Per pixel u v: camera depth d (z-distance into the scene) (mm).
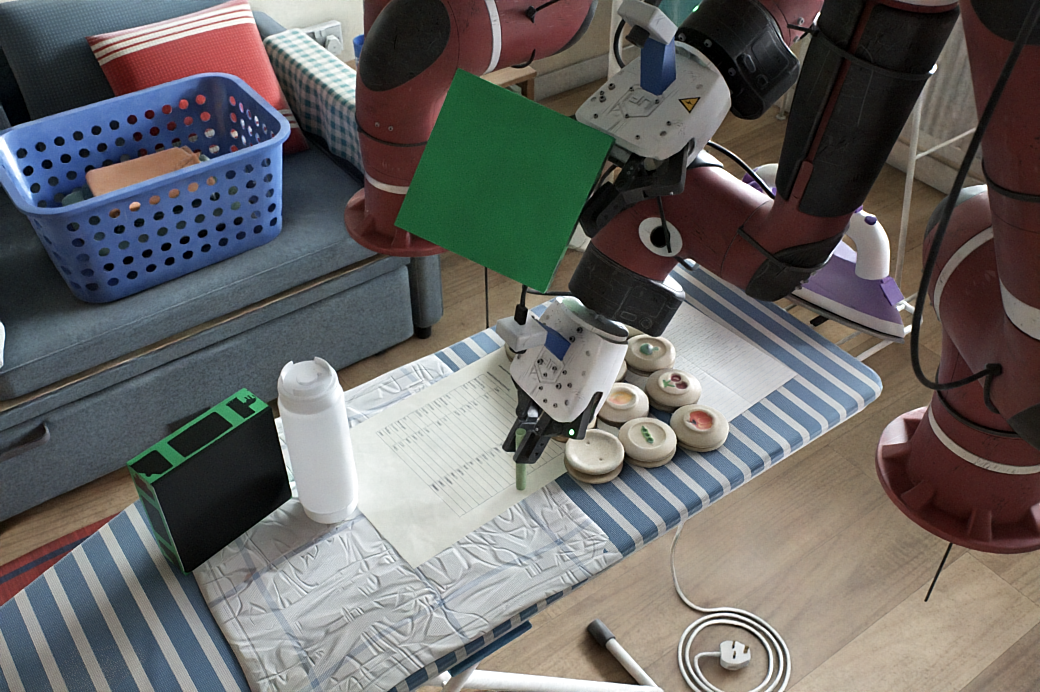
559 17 1268
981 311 805
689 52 852
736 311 1343
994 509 1050
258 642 969
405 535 1064
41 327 2054
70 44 2347
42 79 2356
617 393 1199
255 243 2233
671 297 977
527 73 2738
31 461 2114
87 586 1019
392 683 936
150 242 2064
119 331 2069
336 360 2478
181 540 997
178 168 2202
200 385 2269
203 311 2163
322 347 2427
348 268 2374
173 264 2135
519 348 950
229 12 2454
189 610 997
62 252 1986
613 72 2738
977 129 509
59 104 2387
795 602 2063
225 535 1044
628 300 974
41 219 1922
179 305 2128
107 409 2154
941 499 1075
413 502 1098
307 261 2258
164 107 2346
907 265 2921
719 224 906
